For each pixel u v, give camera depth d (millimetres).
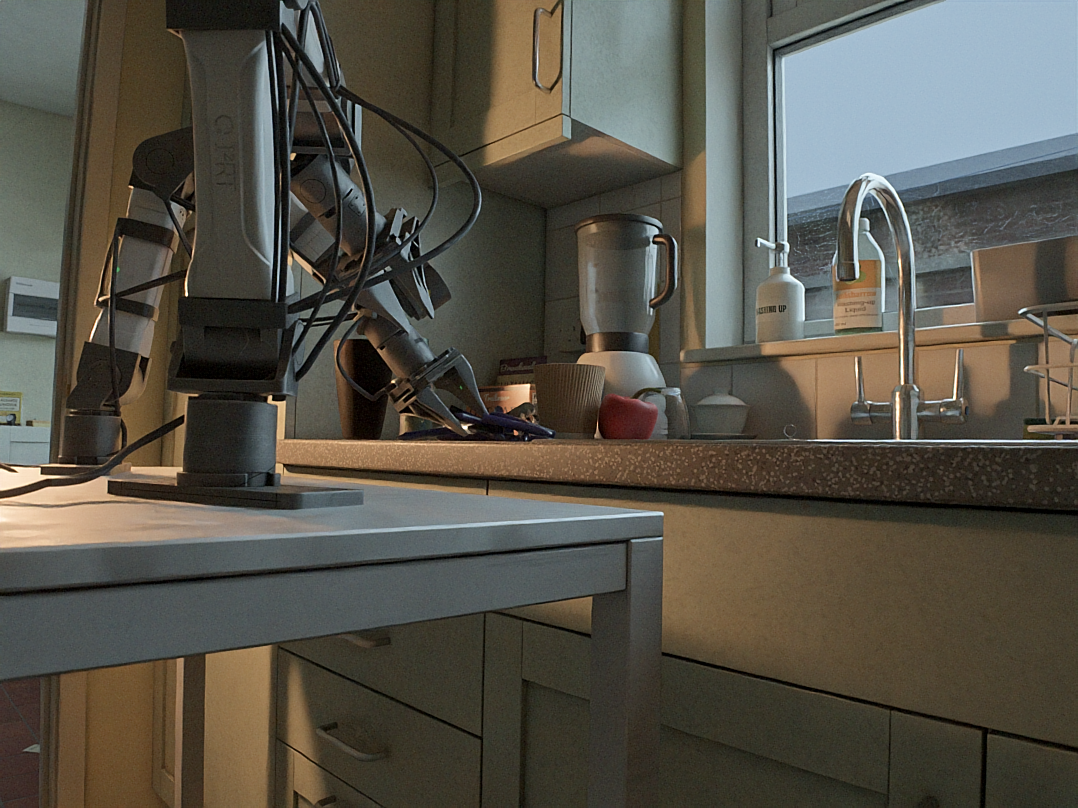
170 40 1654
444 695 873
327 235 945
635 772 476
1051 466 436
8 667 260
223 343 525
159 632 295
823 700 553
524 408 1113
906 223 969
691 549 644
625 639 477
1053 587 452
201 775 1137
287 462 1131
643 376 1178
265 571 324
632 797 473
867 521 538
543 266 1617
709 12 1373
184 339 522
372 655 985
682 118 1386
